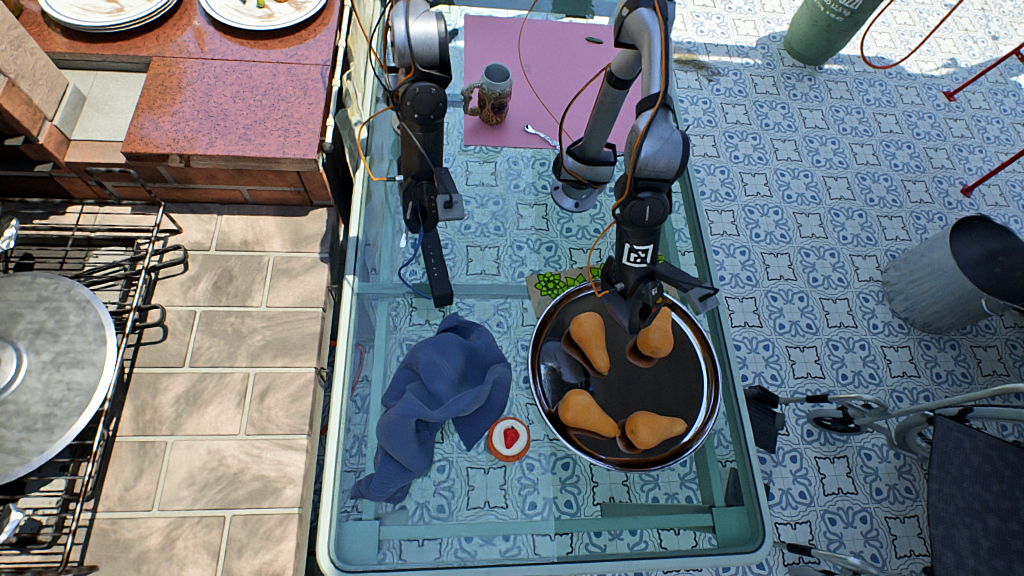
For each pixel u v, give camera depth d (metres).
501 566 0.838
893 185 2.328
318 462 1.590
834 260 2.119
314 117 0.947
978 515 1.269
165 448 0.839
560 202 1.133
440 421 0.814
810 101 2.496
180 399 0.871
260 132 0.921
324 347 0.995
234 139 0.909
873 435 1.822
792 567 1.536
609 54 1.356
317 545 0.824
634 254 0.756
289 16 1.021
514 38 1.343
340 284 1.354
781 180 2.266
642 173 0.667
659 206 0.694
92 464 0.726
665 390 0.991
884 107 2.538
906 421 1.605
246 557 0.787
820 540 1.654
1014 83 2.738
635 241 0.740
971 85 2.688
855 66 2.643
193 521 0.799
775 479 1.720
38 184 0.957
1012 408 1.363
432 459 0.843
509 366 0.955
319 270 0.996
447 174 0.777
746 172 2.262
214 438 0.855
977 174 2.419
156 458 0.830
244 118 0.930
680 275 0.756
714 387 0.990
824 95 2.525
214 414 0.867
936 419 1.350
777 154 2.327
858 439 1.809
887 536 1.681
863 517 1.699
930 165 2.408
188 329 0.922
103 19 0.948
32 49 0.834
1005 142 2.535
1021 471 1.313
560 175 1.053
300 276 0.987
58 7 0.949
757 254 2.089
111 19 0.950
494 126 1.213
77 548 0.767
